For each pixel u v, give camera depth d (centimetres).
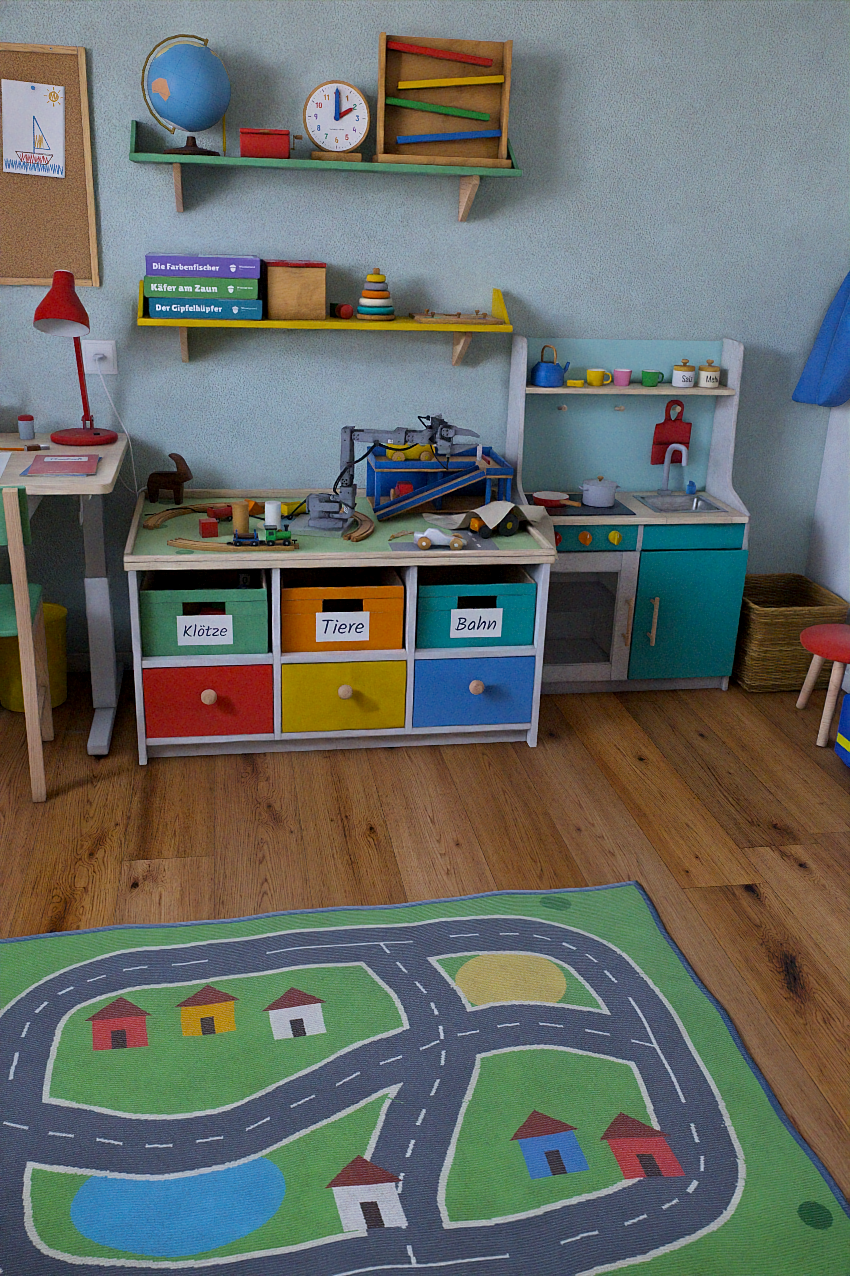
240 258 283.7
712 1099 179.5
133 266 299.1
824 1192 163.0
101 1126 169.9
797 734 309.9
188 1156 165.3
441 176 304.0
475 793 272.3
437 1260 150.3
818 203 323.3
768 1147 170.6
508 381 326.3
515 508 295.3
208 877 234.6
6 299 296.8
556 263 317.0
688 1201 160.7
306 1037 189.8
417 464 307.2
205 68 268.1
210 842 247.5
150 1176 161.7
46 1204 156.6
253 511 303.3
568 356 324.3
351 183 300.9
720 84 307.7
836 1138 173.4
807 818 266.3
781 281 329.4
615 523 311.1
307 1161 165.0
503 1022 194.9
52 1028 189.7
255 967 206.7
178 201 289.7
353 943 214.4
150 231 296.8
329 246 305.5
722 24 302.5
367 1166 164.6
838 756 298.0
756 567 360.3
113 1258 148.9
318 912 223.5
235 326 288.5
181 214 296.6
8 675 302.6
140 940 213.1
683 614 324.3
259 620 275.2
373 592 277.7
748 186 318.4
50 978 201.9
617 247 318.3
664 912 228.3
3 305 297.1
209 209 297.3
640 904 229.8
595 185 311.4
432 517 305.2
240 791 269.4
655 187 314.3
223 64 273.8
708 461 342.5
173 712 277.1
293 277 290.3
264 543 273.8
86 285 297.2
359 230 305.3
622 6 296.9
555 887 235.5
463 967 208.6
